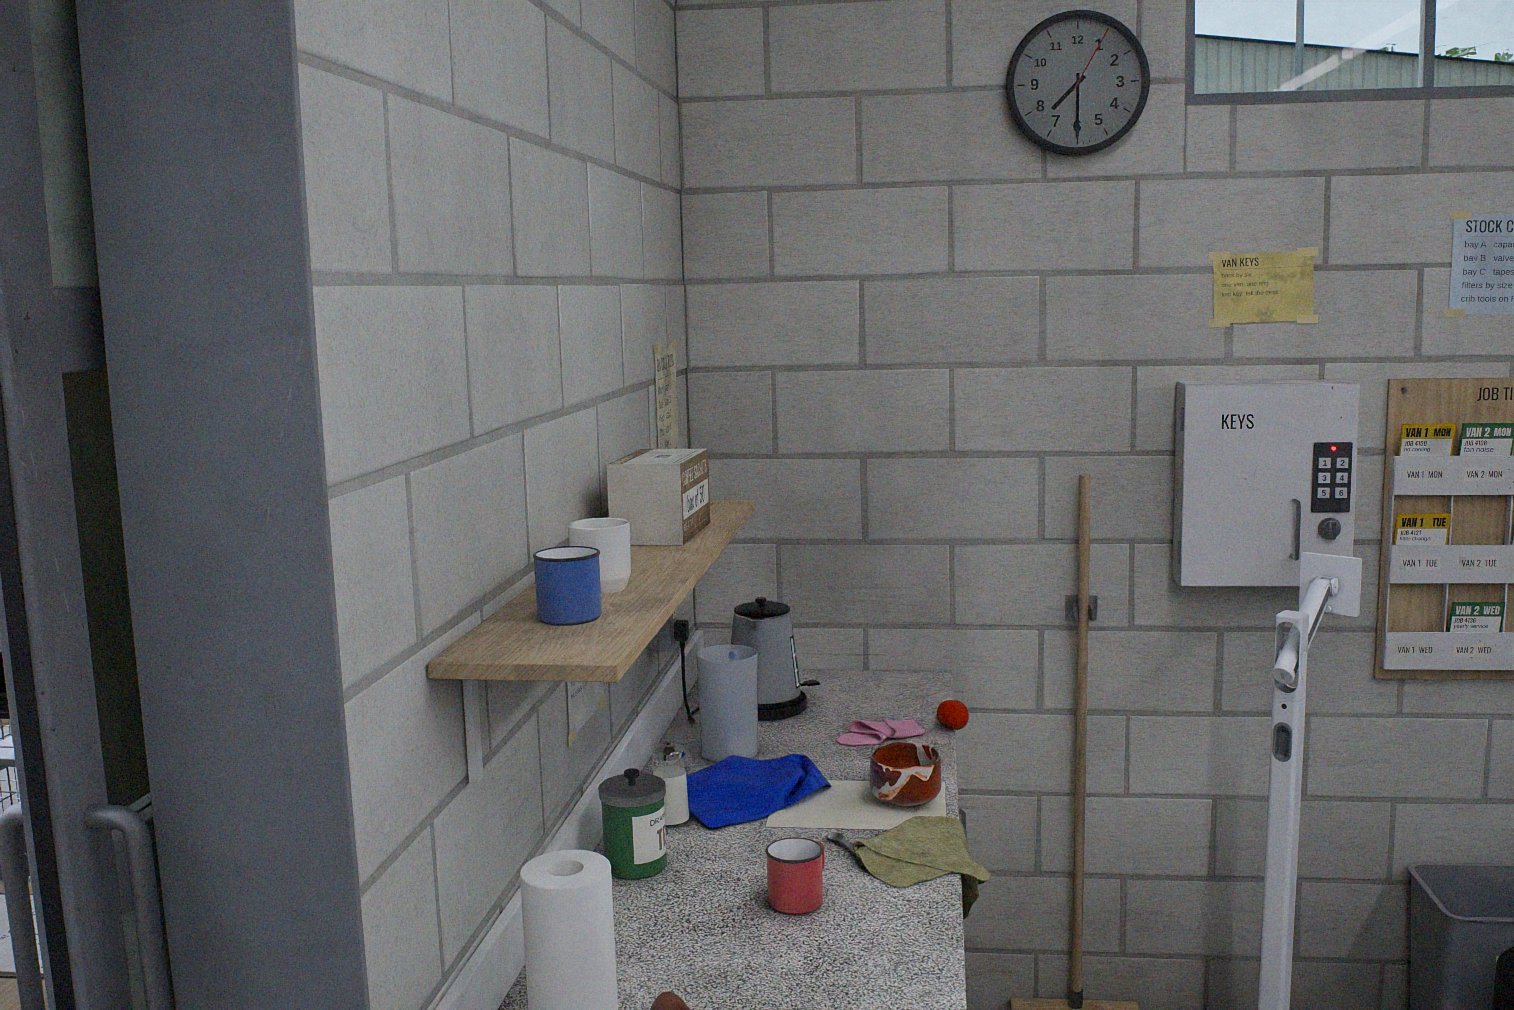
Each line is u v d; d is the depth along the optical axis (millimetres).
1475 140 2675
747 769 2334
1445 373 2754
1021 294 2844
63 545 1185
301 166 1147
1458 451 2740
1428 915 2773
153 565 1220
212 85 1142
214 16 1132
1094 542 2907
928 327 2881
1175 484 2847
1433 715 2867
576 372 2055
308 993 1270
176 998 1291
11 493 1133
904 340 2892
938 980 1647
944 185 2831
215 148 1150
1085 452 2879
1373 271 2742
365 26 1287
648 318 2573
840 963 1696
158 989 1231
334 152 1223
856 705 2752
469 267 1582
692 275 2930
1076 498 2895
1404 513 2796
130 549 1221
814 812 2191
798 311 2912
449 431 1514
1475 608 2773
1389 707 2876
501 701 1691
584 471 2101
